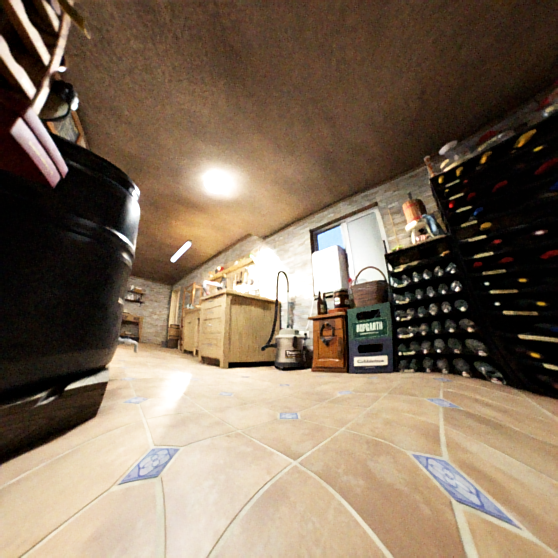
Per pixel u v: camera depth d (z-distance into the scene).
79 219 0.601
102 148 1.581
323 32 1.002
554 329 0.878
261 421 0.597
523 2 1.084
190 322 3.668
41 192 0.572
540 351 0.917
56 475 0.377
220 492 0.289
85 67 1.186
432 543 0.263
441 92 1.247
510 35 1.145
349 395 0.883
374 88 1.184
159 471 0.334
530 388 0.911
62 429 0.511
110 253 0.693
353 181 2.092
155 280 6.729
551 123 1.130
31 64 0.601
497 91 1.308
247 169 1.989
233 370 1.923
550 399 0.866
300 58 1.065
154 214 3.070
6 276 0.497
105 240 0.677
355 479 0.313
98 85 1.232
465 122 1.418
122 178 0.812
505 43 1.161
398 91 1.206
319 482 0.304
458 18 1.052
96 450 0.409
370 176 1.987
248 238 3.843
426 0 0.994
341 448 0.398
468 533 0.286
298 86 1.176
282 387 1.183
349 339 1.671
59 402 0.511
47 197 0.573
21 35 0.589
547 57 1.247
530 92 1.352
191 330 3.576
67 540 0.282
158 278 6.502
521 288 0.974
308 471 0.329
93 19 1.059
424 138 1.487
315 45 1.031
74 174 0.657
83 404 0.532
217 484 0.301
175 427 0.485
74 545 0.275
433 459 0.377
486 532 0.293
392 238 1.865
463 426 0.508
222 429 0.507
